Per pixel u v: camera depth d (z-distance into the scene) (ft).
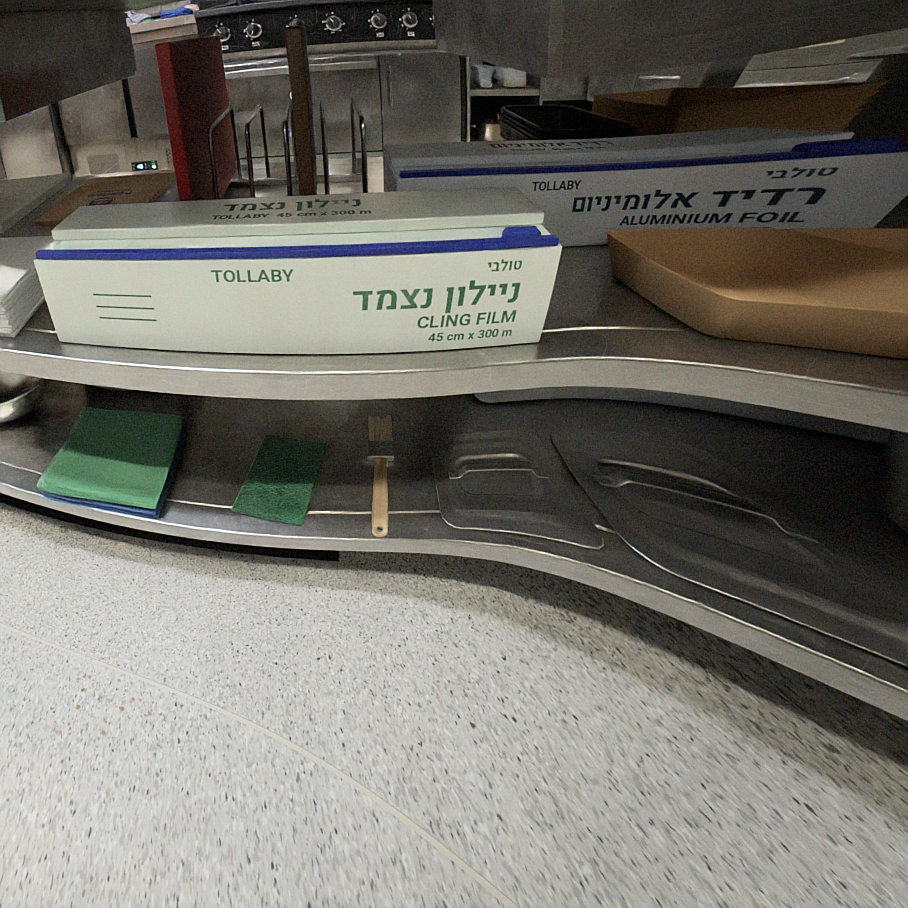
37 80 2.091
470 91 5.943
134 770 1.397
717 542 1.316
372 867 1.243
